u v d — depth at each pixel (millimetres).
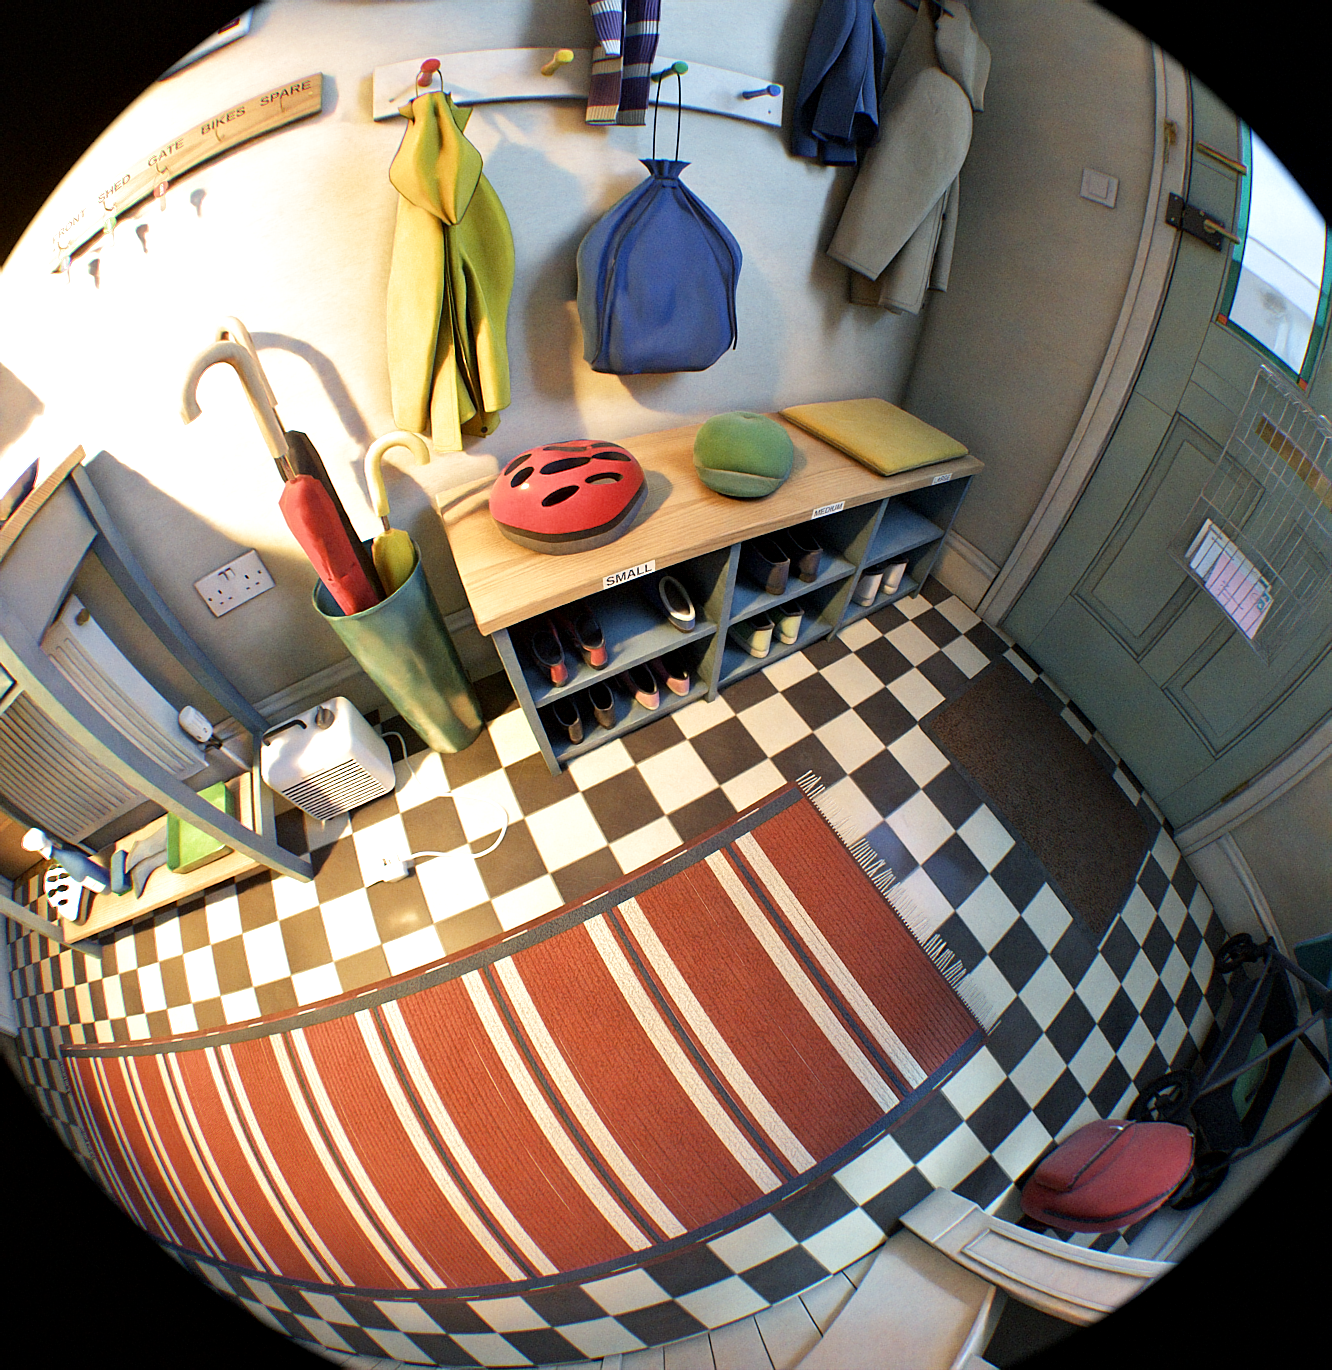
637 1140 475
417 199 306
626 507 602
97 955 358
